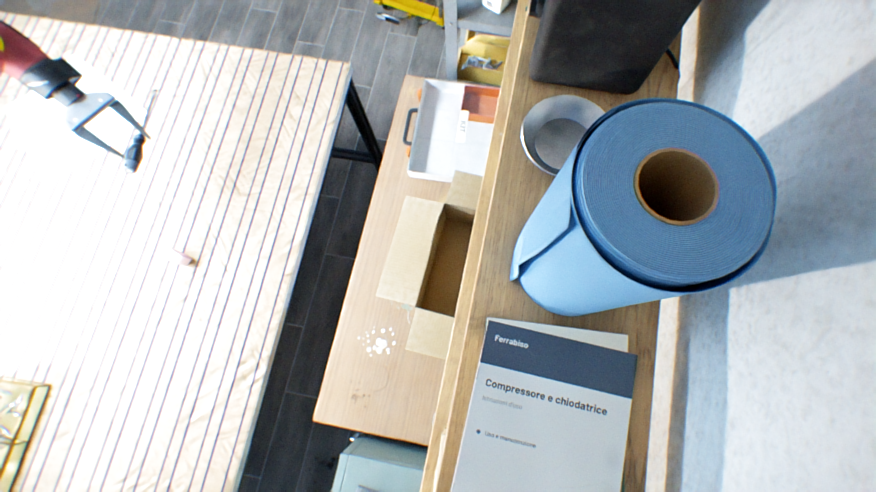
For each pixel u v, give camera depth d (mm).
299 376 2029
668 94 503
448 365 762
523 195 472
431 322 1063
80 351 1187
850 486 226
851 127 275
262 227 1275
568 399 397
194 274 1240
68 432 1135
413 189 1306
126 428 1136
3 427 1089
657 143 237
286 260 1249
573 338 414
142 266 1248
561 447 387
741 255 220
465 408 417
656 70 511
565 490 378
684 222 224
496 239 460
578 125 489
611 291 260
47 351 1188
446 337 1056
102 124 1365
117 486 1101
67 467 1113
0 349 1190
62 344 1193
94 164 1331
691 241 222
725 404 341
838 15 307
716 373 362
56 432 1135
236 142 1347
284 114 1371
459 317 784
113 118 1370
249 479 1918
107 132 1357
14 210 1294
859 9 288
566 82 490
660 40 405
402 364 1176
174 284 1233
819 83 312
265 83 1400
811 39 330
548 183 476
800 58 338
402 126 1361
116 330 1201
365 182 2277
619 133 238
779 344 296
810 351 269
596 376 402
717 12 497
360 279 1236
